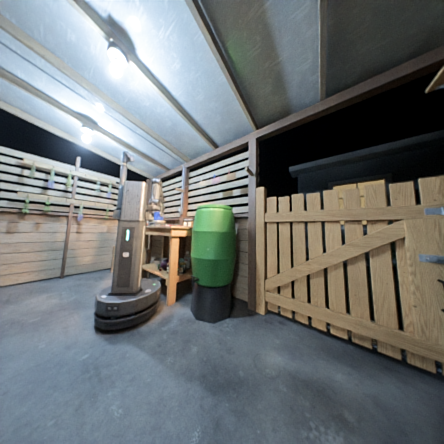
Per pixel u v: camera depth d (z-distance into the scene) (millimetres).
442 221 767
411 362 806
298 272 1176
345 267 3258
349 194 1047
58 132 2073
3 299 1461
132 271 1175
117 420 570
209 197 2051
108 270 2546
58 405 612
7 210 1736
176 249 1528
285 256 1282
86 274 2299
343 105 1136
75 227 2272
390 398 675
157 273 1627
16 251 1824
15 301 1429
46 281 1963
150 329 1089
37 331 1034
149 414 591
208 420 578
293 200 1286
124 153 1338
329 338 1050
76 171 2232
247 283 1544
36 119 1913
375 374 789
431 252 779
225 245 1255
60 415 580
